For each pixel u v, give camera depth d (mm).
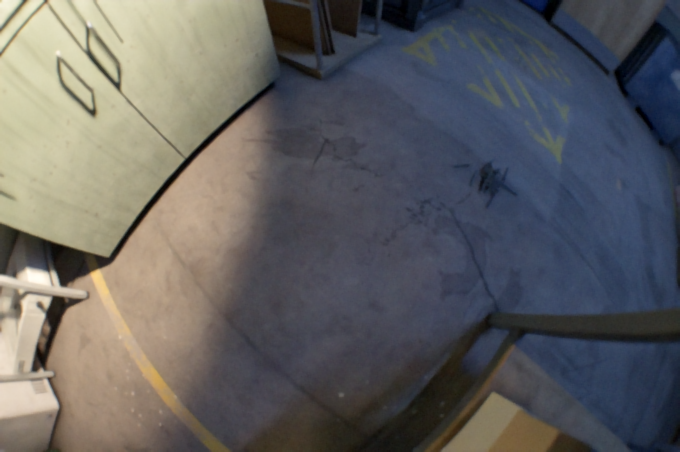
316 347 617
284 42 961
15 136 180
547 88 924
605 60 997
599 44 940
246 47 625
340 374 591
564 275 631
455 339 604
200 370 592
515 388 385
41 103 213
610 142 821
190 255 705
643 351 433
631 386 387
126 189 589
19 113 168
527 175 755
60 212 391
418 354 598
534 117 847
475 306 629
